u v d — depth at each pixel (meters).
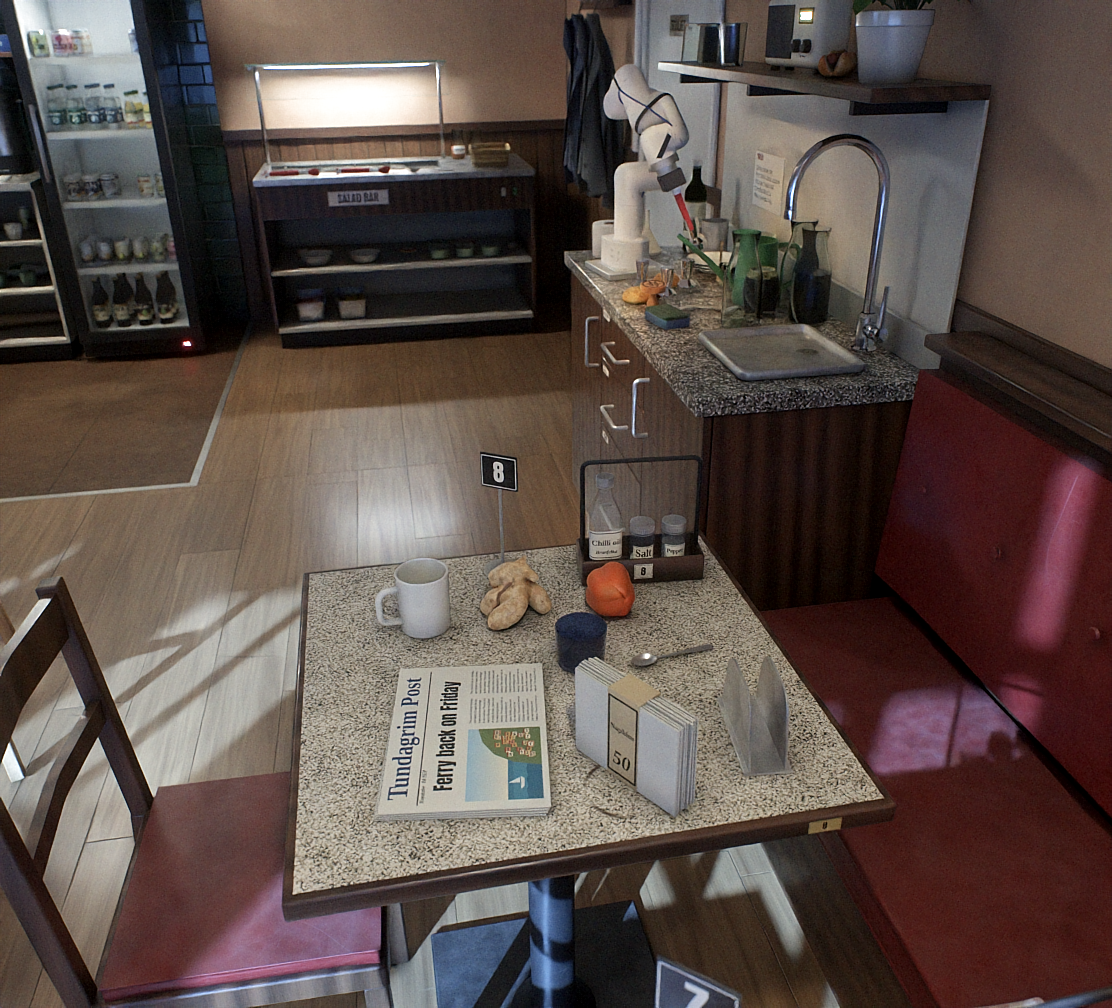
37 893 1.159
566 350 5.126
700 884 1.955
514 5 5.235
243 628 2.810
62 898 1.948
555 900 1.533
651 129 2.515
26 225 5.062
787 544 2.079
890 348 2.125
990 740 1.648
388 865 1.057
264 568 3.118
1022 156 1.701
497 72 5.365
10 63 4.870
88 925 1.888
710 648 1.404
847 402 1.943
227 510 3.495
